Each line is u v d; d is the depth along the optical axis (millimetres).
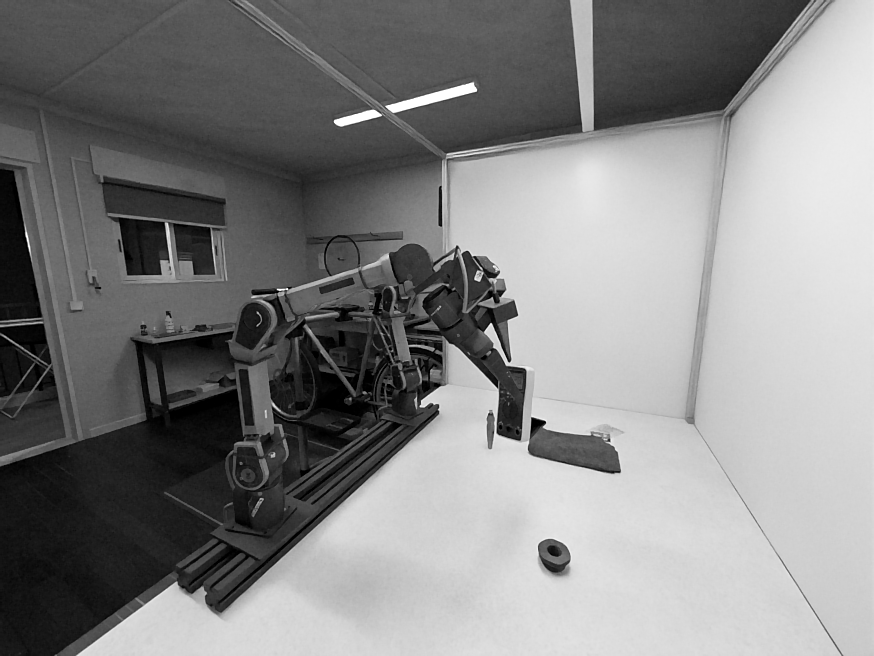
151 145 2998
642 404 1255
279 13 1619
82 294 2674
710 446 999
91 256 2705
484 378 1504
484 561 614
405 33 1757
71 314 2627
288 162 3826
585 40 716
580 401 1346
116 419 2916
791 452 608
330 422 1685
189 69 2066
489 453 979
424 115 2680
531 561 614
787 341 645
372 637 487
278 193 4150
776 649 471
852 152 511
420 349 1756
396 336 1107
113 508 1943
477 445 1024
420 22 1680
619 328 1249
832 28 578
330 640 483
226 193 3600
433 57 1954
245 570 554
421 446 1019
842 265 515
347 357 4139
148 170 2981
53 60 1976
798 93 668
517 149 1300
